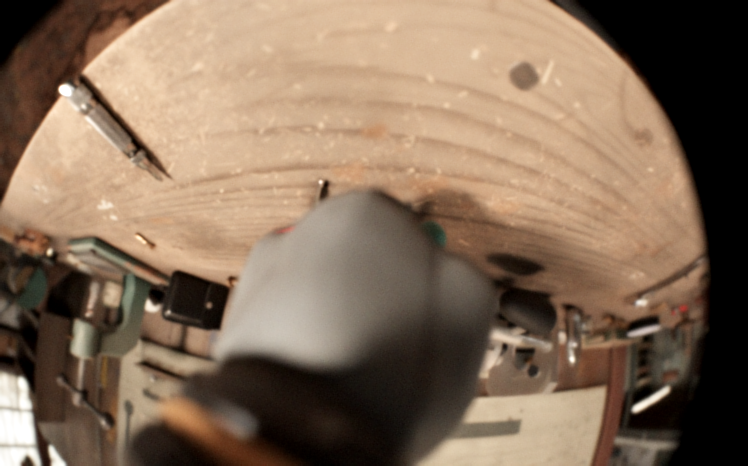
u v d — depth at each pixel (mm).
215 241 297
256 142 132
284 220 228
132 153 122
